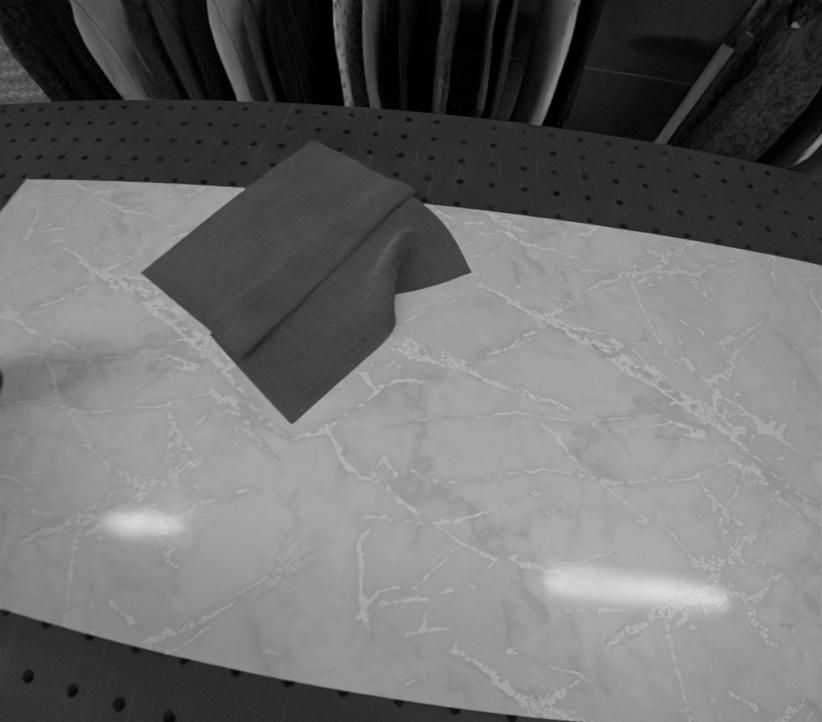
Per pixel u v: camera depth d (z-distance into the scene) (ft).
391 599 0.902
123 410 1.089
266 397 1.103
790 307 1.257
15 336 1.191
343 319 1.210
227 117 1.664
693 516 0.977
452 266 1.296
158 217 1.400
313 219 1.383
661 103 2.920
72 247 1.345
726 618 0.877
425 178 1.511
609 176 1.514
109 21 1.898
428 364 1.153
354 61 2.093
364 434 1.066
